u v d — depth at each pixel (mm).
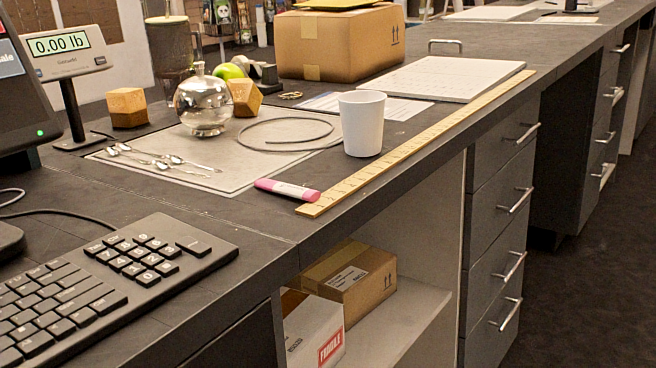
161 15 7343
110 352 486
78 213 754
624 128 3393
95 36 1013
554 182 2321
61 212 752
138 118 1112
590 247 2454
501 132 1277
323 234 687
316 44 1376
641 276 2232
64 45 967
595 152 2323
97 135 1059
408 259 1349
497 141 1266
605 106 2309
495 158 1277
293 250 641
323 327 1019
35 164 921
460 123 1037
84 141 1028
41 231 710
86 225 719
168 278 568
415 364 1457
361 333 1179
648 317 1997
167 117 1175
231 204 756
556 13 2376
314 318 1037
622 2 2600
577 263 2341
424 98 1203
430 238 1290
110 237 627
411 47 1804
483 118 1071
